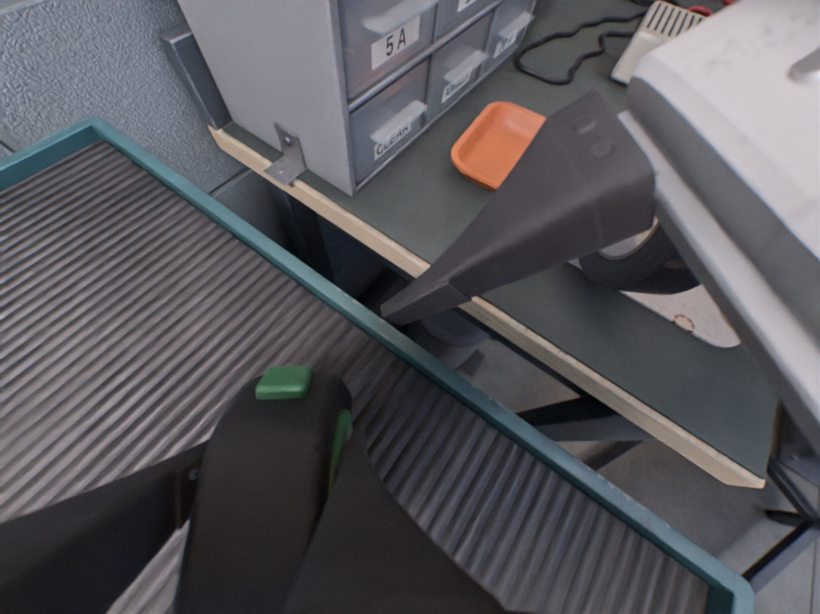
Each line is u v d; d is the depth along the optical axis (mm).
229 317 172
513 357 1173
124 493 70
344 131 243
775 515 982
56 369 154
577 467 144
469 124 368
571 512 145
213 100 313
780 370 50
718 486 1037
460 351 867
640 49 387
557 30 482
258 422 89
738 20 57
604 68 445
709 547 960
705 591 136
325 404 97
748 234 54
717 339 267
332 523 59
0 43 205
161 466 83
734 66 54
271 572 72
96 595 61
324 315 177
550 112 391
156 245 188
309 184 309
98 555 62
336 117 235
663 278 205
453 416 159
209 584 71
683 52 60
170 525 81
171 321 169
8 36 206
